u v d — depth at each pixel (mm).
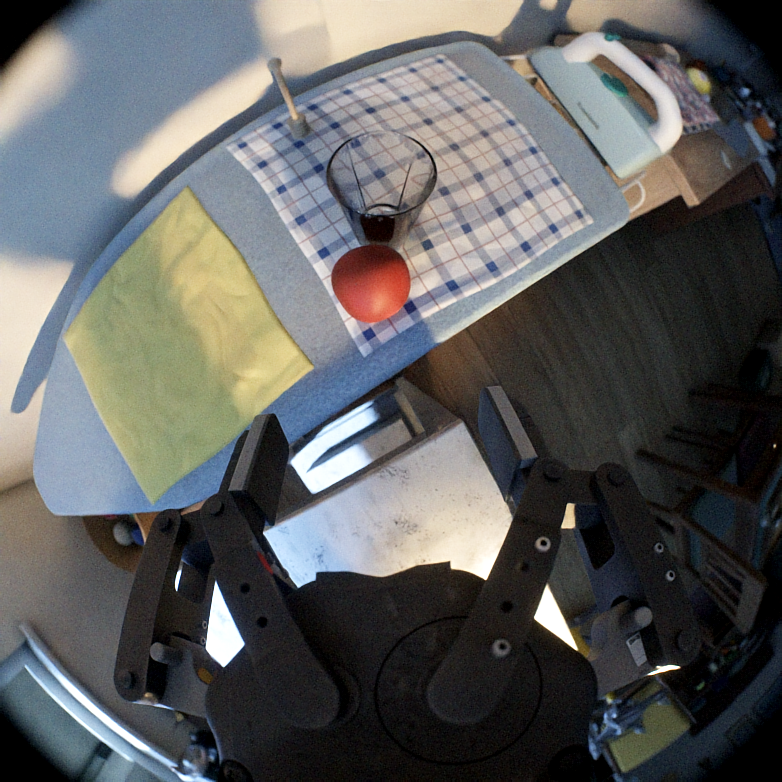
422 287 276
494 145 262
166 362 275
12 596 267
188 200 258
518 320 1136
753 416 774
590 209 271
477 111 257
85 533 657
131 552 684
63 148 124
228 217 263
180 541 69
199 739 380
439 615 52
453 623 50
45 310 266
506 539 58
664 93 143
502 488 96
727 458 783
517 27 251
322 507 268
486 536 275
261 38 165
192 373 277
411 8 189
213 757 356
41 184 132
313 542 271
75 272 273
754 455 758
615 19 202
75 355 268
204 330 274
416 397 517
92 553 639
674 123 163
